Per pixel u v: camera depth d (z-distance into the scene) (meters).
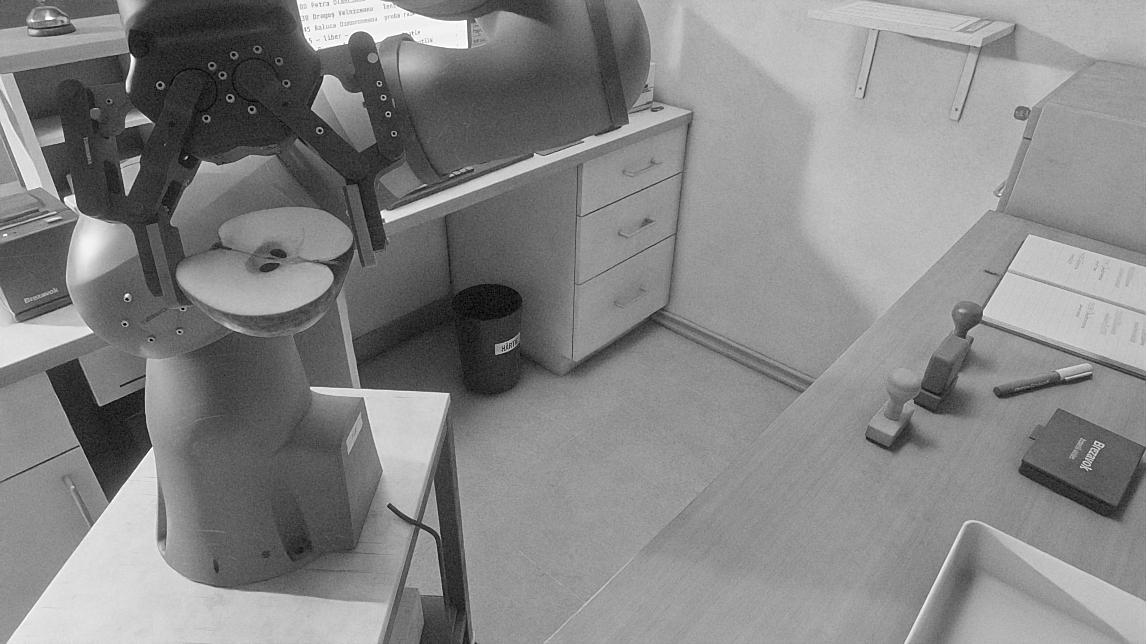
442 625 1.269
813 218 1.962
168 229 0.315
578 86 0.594
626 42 0.594
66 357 1.055
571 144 1.808
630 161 1.967
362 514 0.841
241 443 0.721
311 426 0.775
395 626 1.154
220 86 0.311
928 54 1.601
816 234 1.975
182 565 0.776
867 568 0.570
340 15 1.514
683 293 2.396
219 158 0.319
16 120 1.276
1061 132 1.084
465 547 1.686
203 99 0.307
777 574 0.564
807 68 1.805
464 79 0.597
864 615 0.534
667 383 2.232
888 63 1.668
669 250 2.321
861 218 1.867
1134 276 0.966
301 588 0.776
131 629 0.727
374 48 0.322
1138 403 0.754
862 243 1.893
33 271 1.074
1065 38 1.414
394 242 2.209
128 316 0.568
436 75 0.599
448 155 0.637
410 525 0.854
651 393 2.188
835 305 2.022
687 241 2.296
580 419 2.081
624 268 2.158
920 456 0.680
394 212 1.452
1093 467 0.646
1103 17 1.358
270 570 0.779
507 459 1.936
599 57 0.587
